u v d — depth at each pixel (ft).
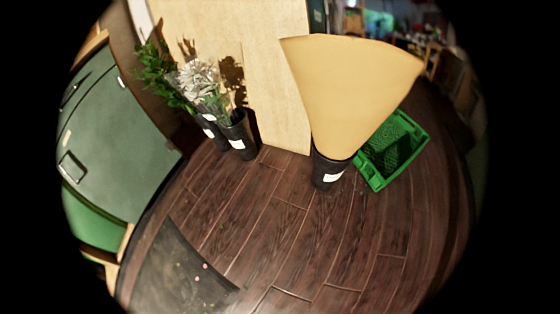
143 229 1.432
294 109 1.450
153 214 1.683
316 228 1.308
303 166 1.904
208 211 1.665
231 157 2.289
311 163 1.910
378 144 1.853
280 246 1.246
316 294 0.778
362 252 0.965
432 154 1.336
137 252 1.080
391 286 0.497
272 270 1.063
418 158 1.428
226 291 0.882
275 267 1.084
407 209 1.053
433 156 1.304
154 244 1.259
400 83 0.277
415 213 0.957
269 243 1.289
